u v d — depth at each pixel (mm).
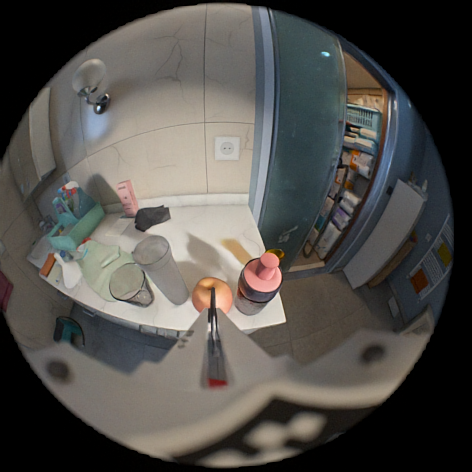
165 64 151
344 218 948
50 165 217
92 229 427
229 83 243
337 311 840
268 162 463
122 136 328
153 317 222
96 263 304
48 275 209
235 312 241
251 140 400
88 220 399
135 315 217
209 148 419
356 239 825
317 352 606
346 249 949
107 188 468
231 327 67
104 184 450
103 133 288
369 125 335
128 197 447
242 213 514
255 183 523
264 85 239
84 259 309
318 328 771
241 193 542
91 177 406
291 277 1203
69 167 319
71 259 302
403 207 337
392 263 596
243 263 336
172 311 237
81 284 240
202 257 351
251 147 419
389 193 450
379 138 309
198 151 425
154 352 670
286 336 781
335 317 801
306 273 1223
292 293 1075
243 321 226
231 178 507
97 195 480
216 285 214
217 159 444
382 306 644
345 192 893
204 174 490
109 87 144
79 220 361
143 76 167
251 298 174
